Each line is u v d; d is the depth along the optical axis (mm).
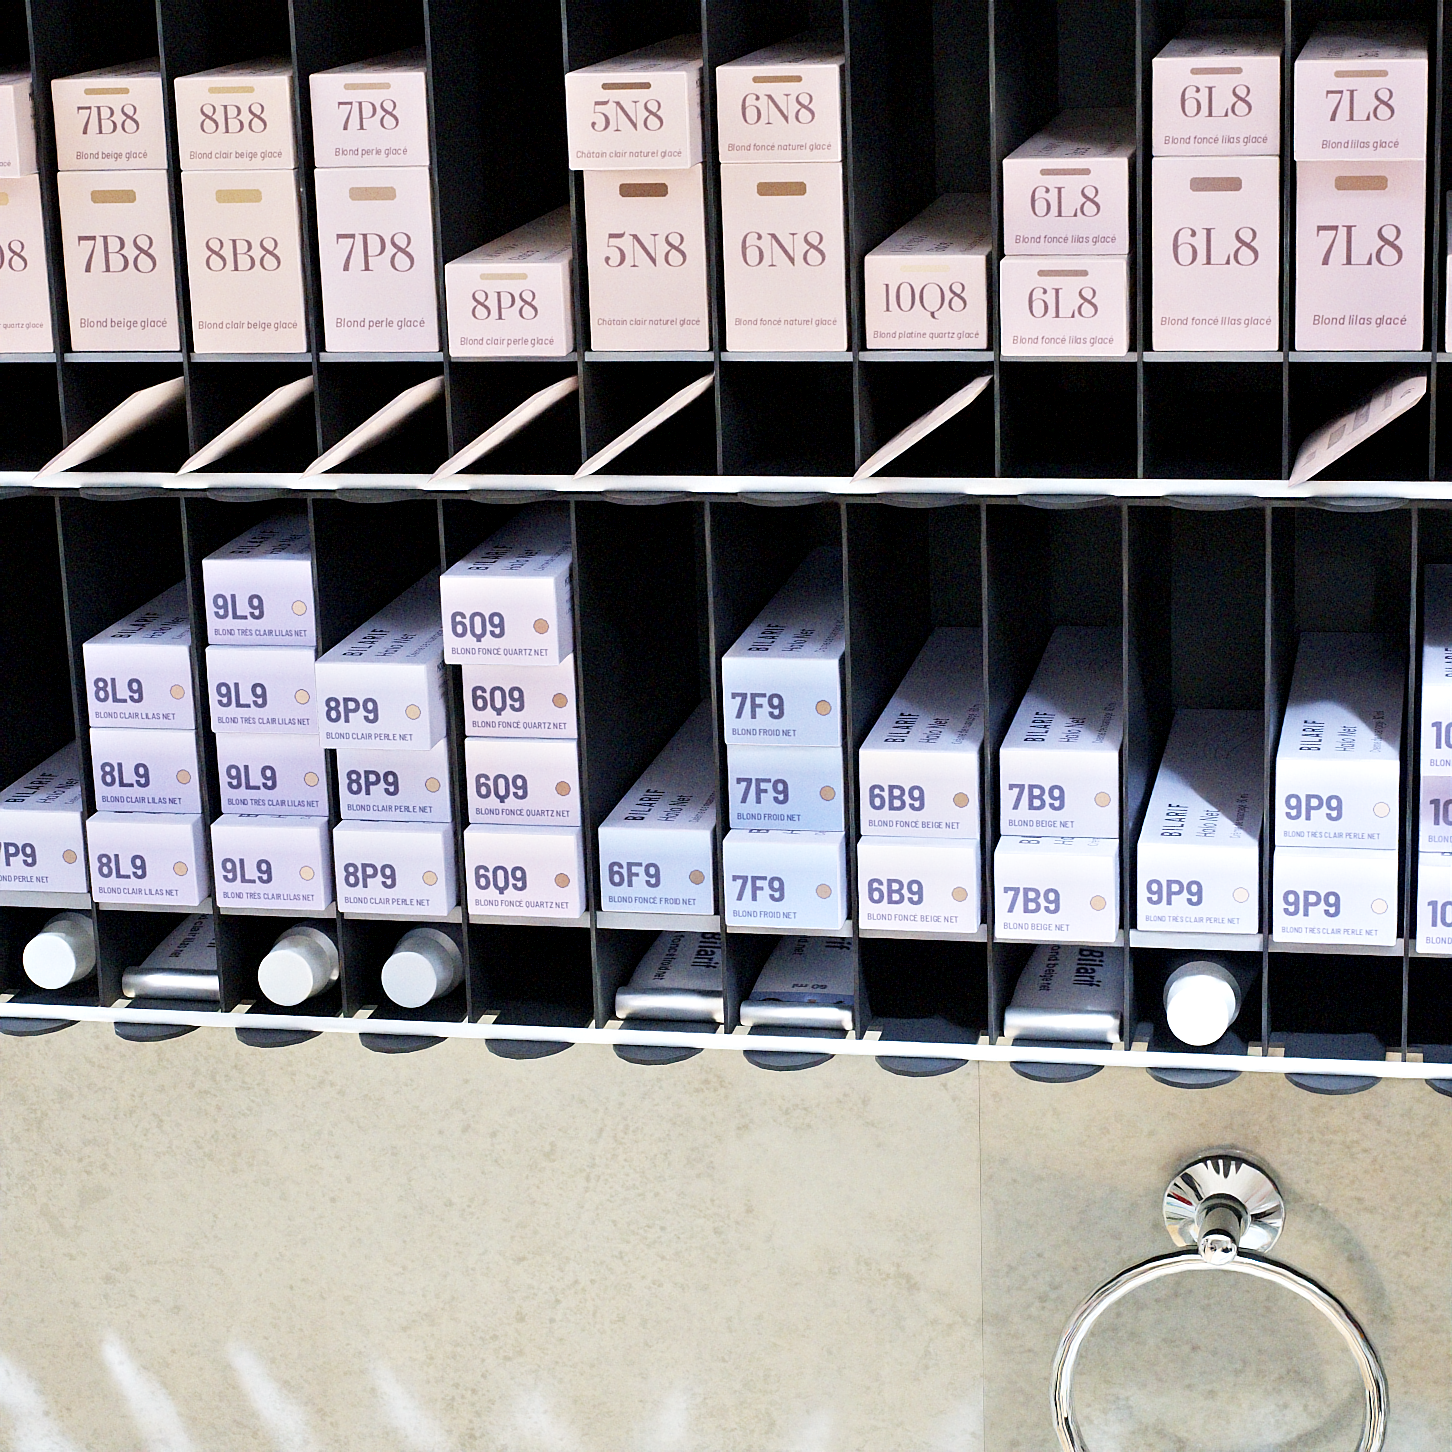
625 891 1125
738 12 1085
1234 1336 1311
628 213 1063
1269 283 1027
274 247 1088
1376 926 1066
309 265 1086
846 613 1080
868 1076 1313
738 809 1110
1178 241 1030
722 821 1111
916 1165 1319
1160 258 1032
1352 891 1065
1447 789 1056
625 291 1070
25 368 1194
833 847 1094
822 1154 1326
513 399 1163
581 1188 1352
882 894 1097
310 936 1176
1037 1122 1304
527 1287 1369
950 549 1246
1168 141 1024
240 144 1081
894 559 1168
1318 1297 1250
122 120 1092
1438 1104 1268
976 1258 1324
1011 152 1068
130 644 1140
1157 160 1024
